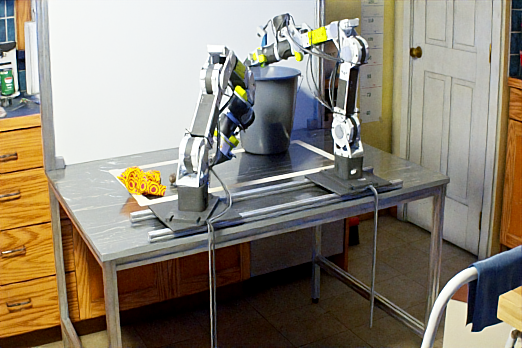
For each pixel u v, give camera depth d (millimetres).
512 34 3401
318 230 3250
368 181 2240
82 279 2884
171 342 2986
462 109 3754
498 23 3391
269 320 3171
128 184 2258
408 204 4296
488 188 3602
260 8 2906
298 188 2302
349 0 4015
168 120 2796
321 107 3123
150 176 2256
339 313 3219
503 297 1165
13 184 2654
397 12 4175
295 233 3409
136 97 2707
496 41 3422
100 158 2680
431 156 4048
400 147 4285
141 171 2241
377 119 4296
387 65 4255
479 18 3537
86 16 2539
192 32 2772
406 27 4092
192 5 2748
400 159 2634
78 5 2514
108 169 2551
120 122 2693
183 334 3053
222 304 3328
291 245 3411
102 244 1865
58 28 2493
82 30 2542
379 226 4274
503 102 3469
